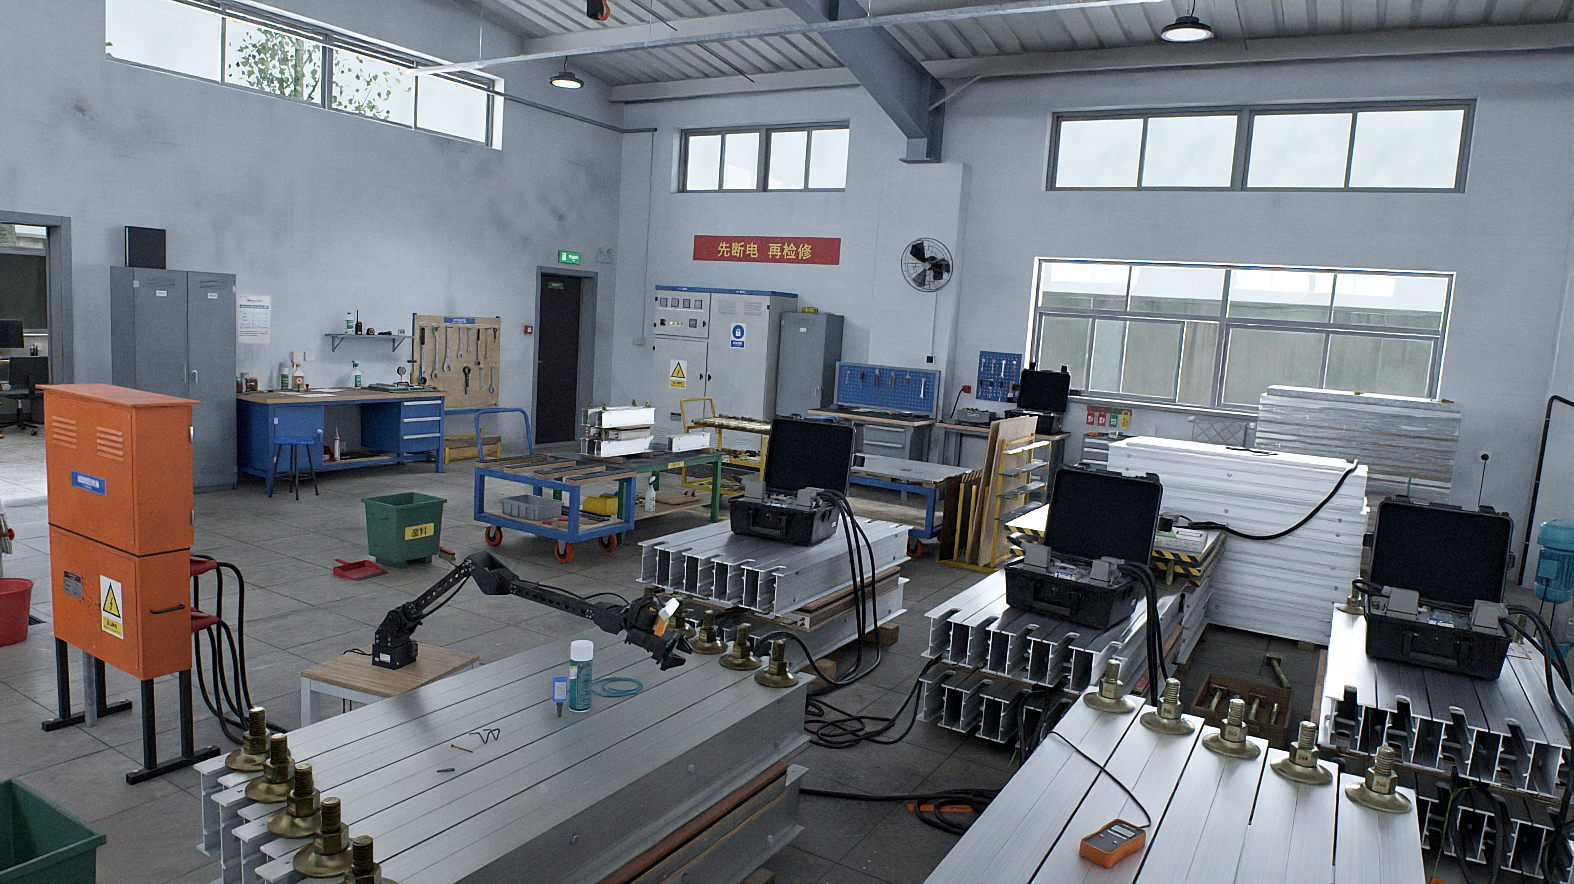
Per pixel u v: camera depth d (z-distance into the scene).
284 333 8.698
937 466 7.896
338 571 5.869
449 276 10.205
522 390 11.312
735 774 2.762
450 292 10.243
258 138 8.255
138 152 7.442
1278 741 4.183
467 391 10.500
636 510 7.601
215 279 7.727
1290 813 2.114
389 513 6.036
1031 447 7.198
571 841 2.161
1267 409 7.691
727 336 10.973
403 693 2.696
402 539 6.079
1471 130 7.910
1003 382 9.973
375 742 2.386
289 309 8.710
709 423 8.682
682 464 7.673
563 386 12.160
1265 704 4.699
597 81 11.718
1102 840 1.900
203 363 7.730
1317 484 5.788
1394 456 7.261
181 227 7.802
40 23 6.748
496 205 10.627
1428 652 3.693
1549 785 3.083
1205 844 1.962
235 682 3.657
